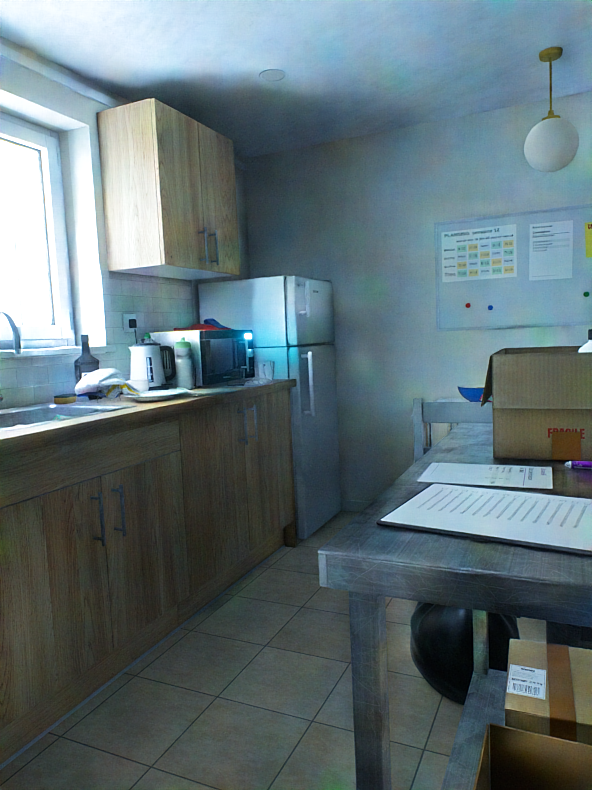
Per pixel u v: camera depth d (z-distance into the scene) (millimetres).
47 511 1670
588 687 1277
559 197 3102
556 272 3132
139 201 2594
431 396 3492
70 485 1757
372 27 2270
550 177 3110
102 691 1942
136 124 2560
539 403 1088
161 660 2114
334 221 3635
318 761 1578
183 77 2626
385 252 3521
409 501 870
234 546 2596
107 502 1886
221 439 2503
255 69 2580
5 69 2224
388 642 2165
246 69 2576
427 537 729
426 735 1660
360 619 701
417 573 653
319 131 3406
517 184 3180
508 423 1132
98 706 1862
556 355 1084
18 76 2276
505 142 3184
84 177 2647
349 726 1713
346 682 1929
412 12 2176
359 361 3658
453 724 1701
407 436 3578
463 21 2257
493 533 719
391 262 3512
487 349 3331
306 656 2096
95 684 1925
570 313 3124
